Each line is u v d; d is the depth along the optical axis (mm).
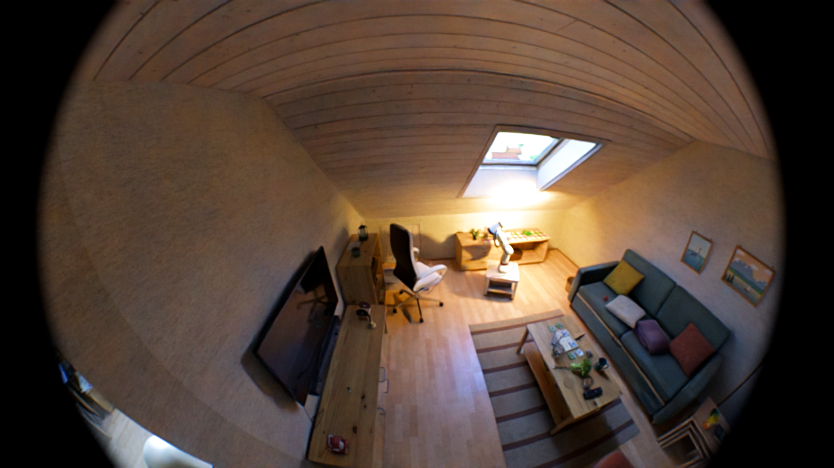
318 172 1659
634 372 1117
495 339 2144
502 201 2875
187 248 478
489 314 2515
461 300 2806
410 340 2257
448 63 755
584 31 312
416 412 1490
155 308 324
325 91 921
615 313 1562
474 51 609
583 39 353
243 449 443
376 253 2731
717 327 580
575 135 1272
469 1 308
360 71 800
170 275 399
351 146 1454
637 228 1860
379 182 2103
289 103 947
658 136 1032
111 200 205
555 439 1031
